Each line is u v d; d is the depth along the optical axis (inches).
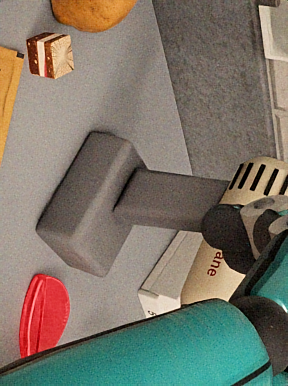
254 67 28.31
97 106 26.88
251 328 3.04
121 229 26.68
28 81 23.25
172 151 32.71
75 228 24.63
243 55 28.15
